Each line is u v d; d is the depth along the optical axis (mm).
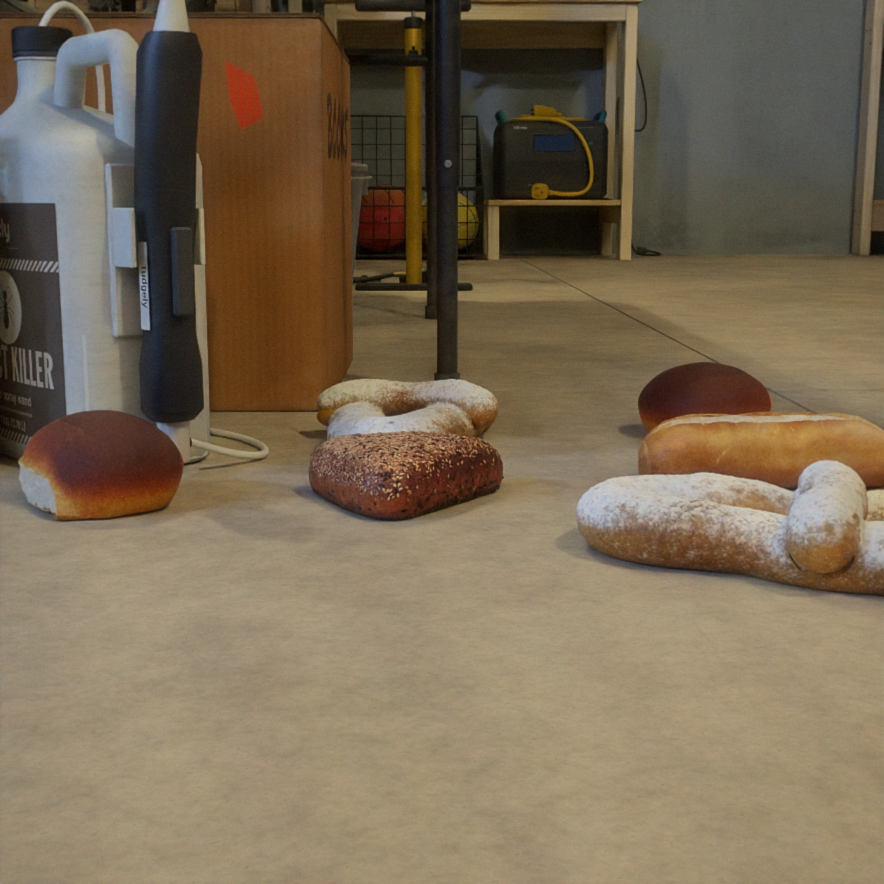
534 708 504
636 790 434
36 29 979
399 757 460
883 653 566
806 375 1472
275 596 647
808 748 467
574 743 472
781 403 1267
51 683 530
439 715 497
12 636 587
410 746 469
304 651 568
